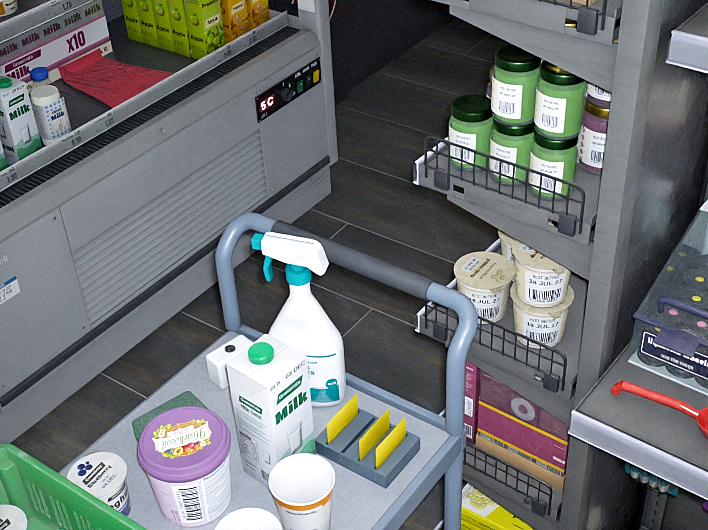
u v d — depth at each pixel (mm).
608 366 1408
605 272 1284
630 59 1110
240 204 2820
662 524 1910
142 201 2481
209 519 1271
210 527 1269
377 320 2808
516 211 1337
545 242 1347
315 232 3158
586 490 1545
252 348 1226
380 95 3861
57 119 2366
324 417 1412
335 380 1397
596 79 1172
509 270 1530
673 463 1258
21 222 2196
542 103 1248
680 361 1341
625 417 1317
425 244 3083
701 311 1282
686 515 1864
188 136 2542
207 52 2716
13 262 2206
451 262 3006
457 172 1388
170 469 1198
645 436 1290
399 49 4105
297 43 2820
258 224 1451
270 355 1217
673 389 1354
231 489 1316
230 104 2636
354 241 3111
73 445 2481
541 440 1603
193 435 1243
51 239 2276
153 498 1310
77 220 2322
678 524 1890
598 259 1281
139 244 2534
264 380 1196
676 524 1893
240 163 2772
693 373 1338
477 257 1559
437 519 2255
